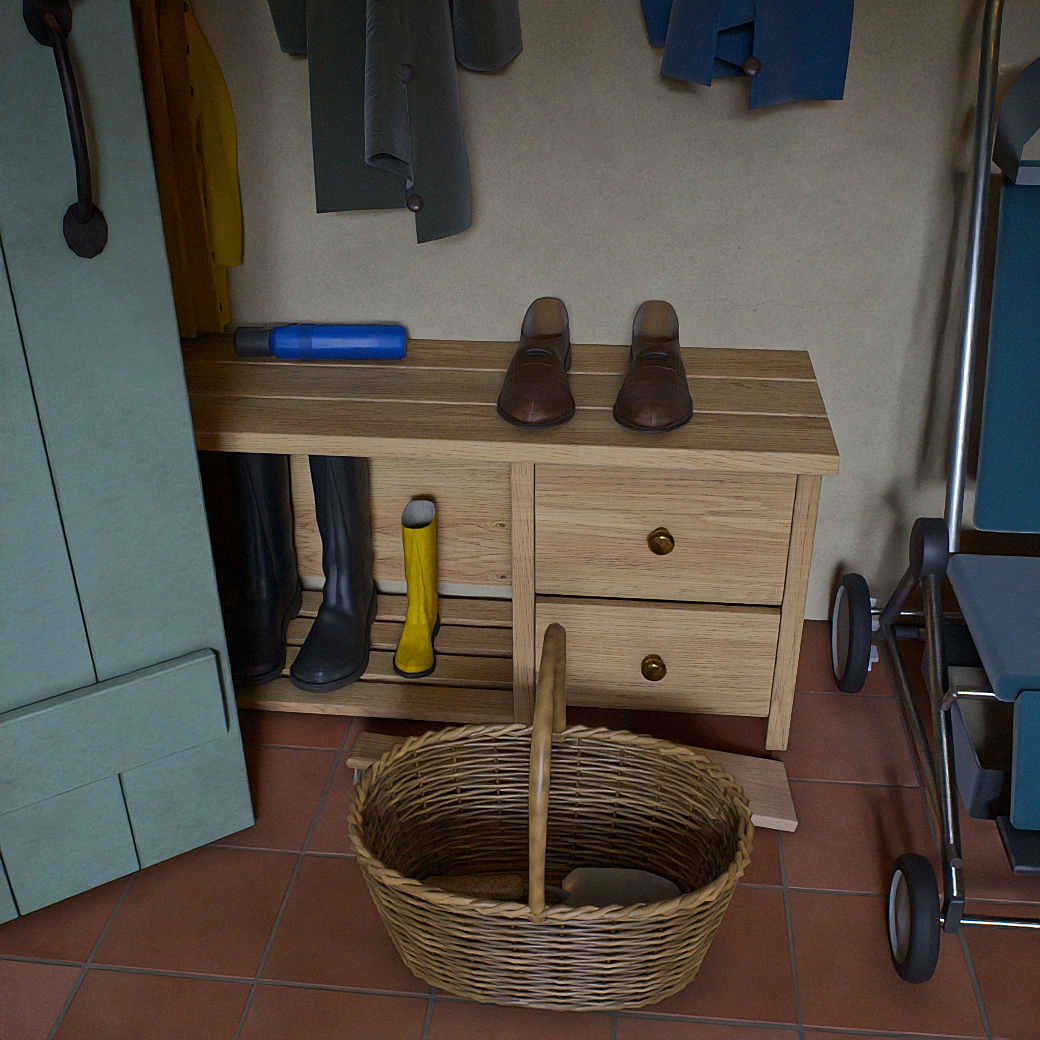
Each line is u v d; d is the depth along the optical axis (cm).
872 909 139.7
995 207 159.3
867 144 157.3
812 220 162.9
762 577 151.0
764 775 157.1
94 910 140.6
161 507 126.4
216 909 140.7
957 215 160.4
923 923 122.9
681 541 149.7
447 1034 125.2
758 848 148.7
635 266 168.8
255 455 172.0
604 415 151.3
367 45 136.7
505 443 144.5
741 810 126.6
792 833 151.0
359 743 160.1
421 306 175.2
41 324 111.9
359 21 145.5
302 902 141.6
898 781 159.3
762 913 139.4
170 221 161.7
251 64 160.9
